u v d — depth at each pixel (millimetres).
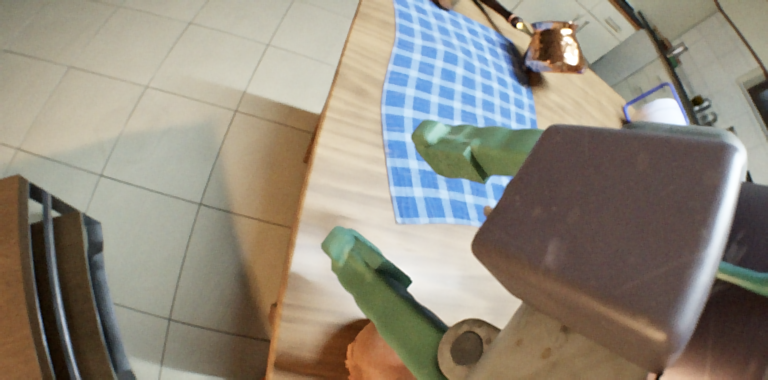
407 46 360
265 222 1014
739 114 1505
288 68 1249
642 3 1885
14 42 704
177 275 831
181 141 962
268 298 938
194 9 1134
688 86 1834
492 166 126
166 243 845
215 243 918
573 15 1758
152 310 761
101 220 761
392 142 300
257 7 1285
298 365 202
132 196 832
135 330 717
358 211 263
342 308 231
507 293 303
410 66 349
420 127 150
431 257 279
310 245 236
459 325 76
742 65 1478
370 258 122
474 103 376
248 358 845
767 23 1271
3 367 277
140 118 911
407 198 287
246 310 894
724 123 1619
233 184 1004
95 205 763
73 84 808
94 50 876
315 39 1364
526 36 530
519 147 107
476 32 445
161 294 790
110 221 775
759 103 1428
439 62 371
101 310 665
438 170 160
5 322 303
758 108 1432
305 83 1261
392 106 316
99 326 572
